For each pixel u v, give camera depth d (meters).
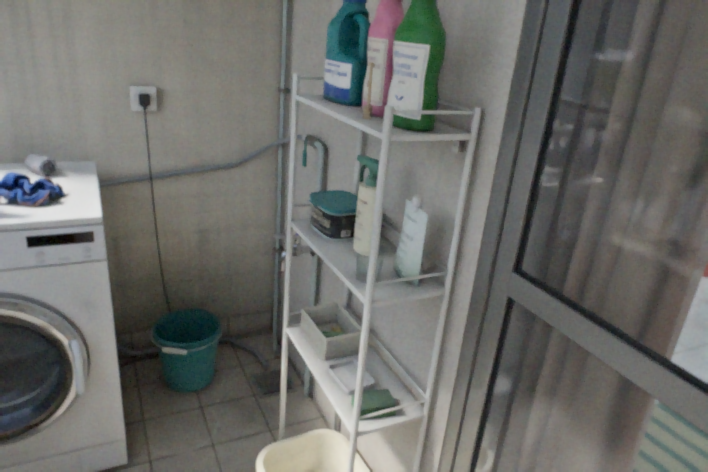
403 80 0.984
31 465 1.524
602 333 0.837
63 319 1.389
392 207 1.368
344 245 1.328
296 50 1.875
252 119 2.067
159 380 2.070
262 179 2.178
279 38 1.995
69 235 1.327
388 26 1.043
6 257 1.284
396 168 1.332
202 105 1.965
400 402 1.310
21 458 1.500
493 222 1.029
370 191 1.216
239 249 2.252
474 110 1.006
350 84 1.199
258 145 2.117
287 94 2.001
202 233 2.154
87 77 1.771
